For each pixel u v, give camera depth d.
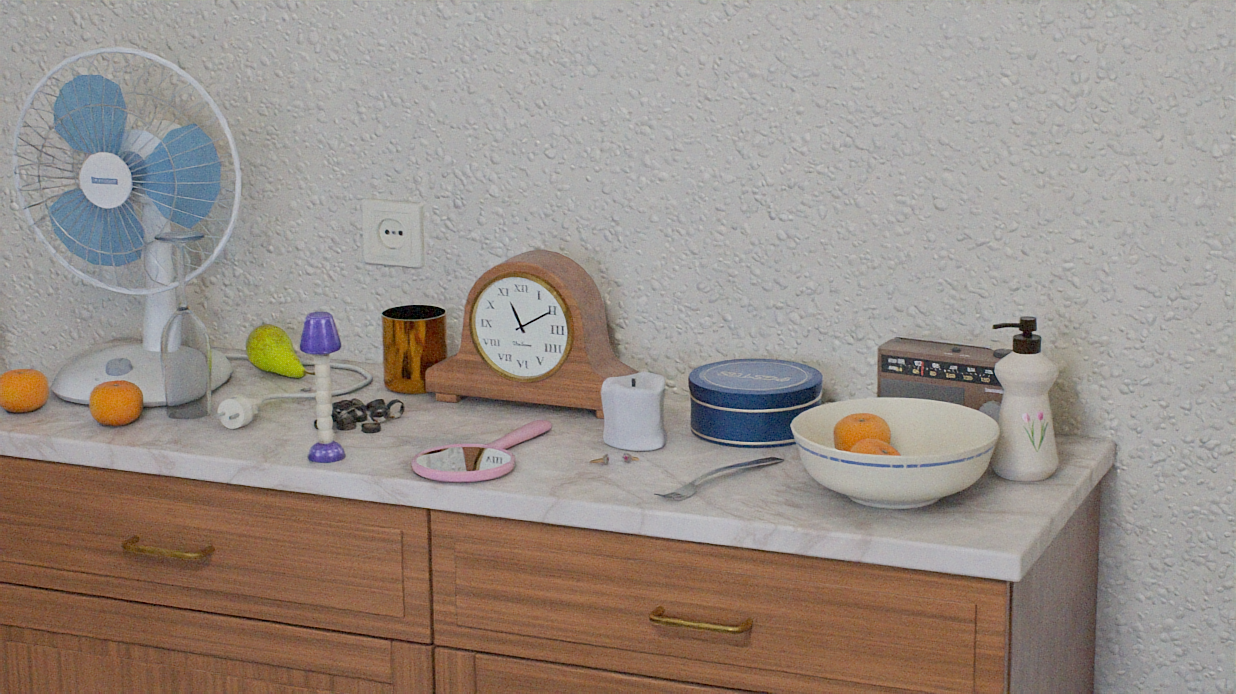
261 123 3.401
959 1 3.015
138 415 3.155
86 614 3.164
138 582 3.124
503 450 3.003
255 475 3.011
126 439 3.099
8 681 3.237
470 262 3.334
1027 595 2.788
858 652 2.784
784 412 3.034
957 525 2.771
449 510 2.926
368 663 3.027
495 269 3.158
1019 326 2.891
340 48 3.332
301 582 3.031
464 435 3.100
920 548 2.721
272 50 3.370
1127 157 2.984
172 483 3.072
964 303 3.098
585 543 2.883
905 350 3.029
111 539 3.119
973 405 3.003
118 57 3.460
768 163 3.150
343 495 2.972
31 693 3.227
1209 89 2.931
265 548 3.039
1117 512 3.087
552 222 3.277
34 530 3.159
